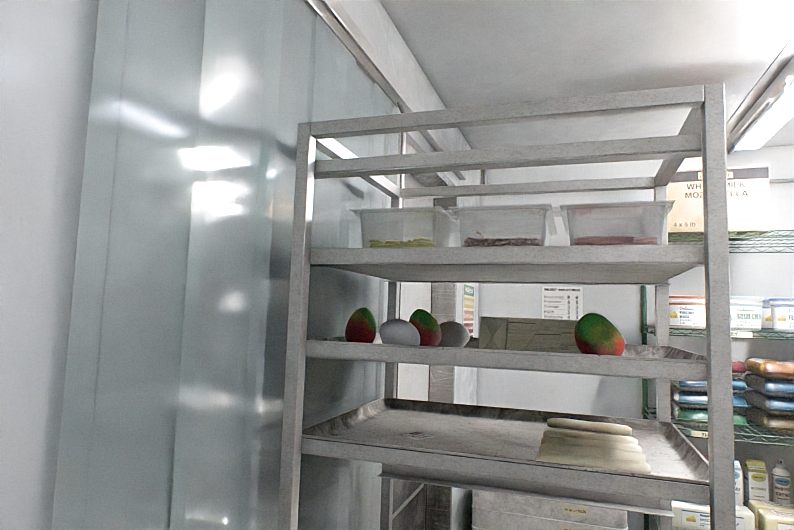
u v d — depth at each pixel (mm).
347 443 885
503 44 1706
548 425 1137
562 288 2835
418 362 846
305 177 919
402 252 873
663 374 733
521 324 946
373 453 854
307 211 916
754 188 2154
